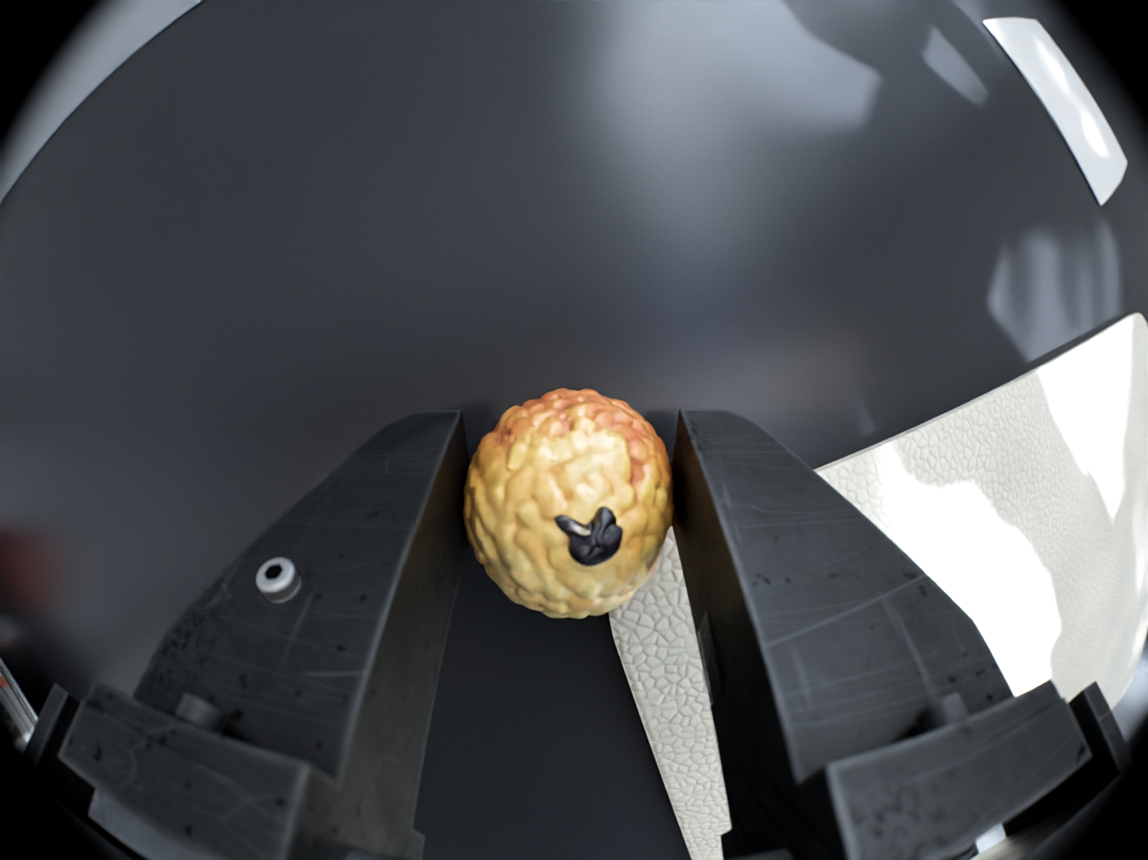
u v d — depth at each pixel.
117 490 0.111
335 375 0.113
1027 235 0.118
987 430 0.115
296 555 0.057
